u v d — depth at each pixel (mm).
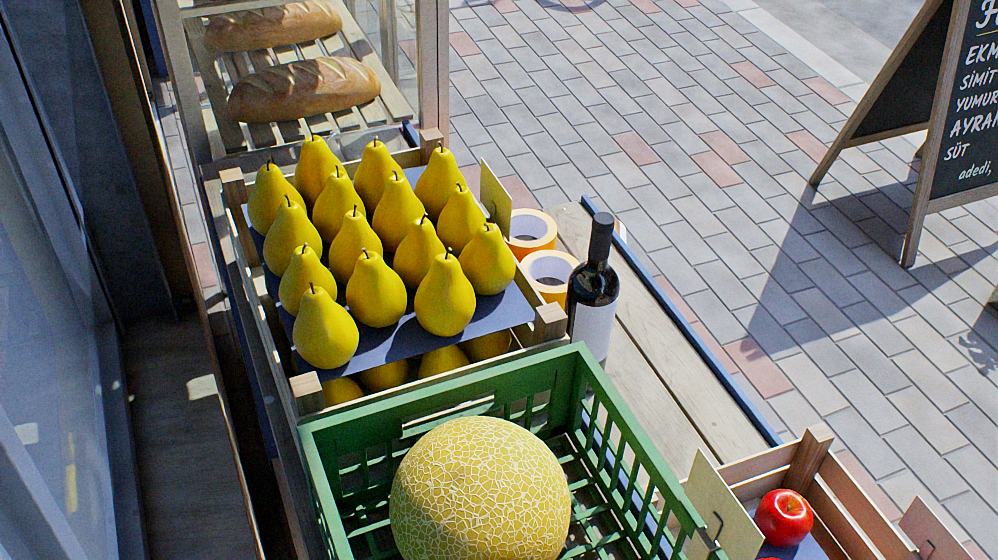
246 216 1059
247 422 2045
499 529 724
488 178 1033
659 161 2920
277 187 975
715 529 704
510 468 746
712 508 707
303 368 882
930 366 2270
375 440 840
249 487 1916
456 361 968
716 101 3231
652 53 3480
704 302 2415
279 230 936
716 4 3841
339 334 850
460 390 837
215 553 1254
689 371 1394
